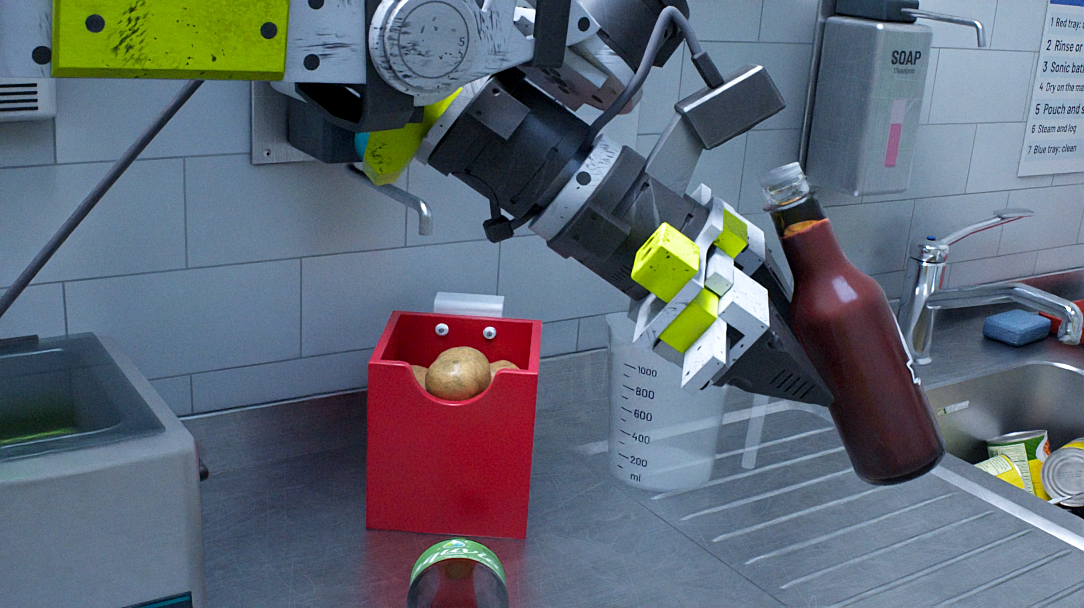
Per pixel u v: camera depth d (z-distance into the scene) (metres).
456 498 0.904
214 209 0.923
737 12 1.151
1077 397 1.394
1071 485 1.285
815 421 1.202
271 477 0.989
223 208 0.927
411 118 0.460
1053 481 1.297
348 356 1.035
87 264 0.880
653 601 0.839
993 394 1.384
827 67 1.213
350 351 1.035
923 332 1.357
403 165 0.499
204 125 0.896
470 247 1.069
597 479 1.028
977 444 1.392
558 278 1.136
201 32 0.385
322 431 1.039
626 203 0.501
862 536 0.965
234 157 0.918
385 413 0.881
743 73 0.498
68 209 0.858
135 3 0.368
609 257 0.510
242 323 0.968
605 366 1.201
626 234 0.493
